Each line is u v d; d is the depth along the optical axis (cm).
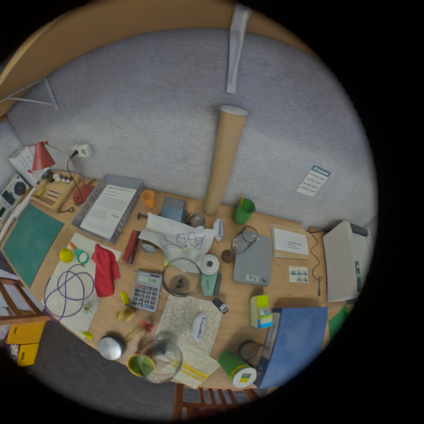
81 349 76.3
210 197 56.0
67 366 61.4
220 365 25.4
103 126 52.9
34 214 76.0
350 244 26.1
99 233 62.9
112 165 72.2
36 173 84.7
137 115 45.3
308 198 43.6
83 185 83.8
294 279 41.0
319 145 26.8
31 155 76.2
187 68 28.0
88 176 88.7
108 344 32.8
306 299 34.1
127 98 40.4
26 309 75.5
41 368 50.7
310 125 24.6
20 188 83.1
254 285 44.2
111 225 65.0
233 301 42.2
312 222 51.6
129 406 40.6
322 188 36.4
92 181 87.7
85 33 11.9
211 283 45.4
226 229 60.1
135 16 10.2
